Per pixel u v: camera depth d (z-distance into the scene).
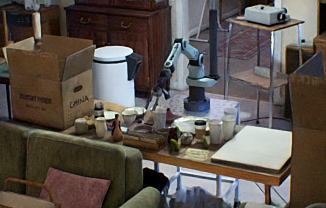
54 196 3.773
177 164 3.946
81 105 4.461
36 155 4.004
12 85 4.475
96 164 3.815
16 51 4.363
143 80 7.148
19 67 4.397
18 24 7.744
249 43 9.081
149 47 7.017
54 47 4.644
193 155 3.948
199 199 4.534
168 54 7.354
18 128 4.095
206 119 4.385
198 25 9.670
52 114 4.363
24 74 4.398
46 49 4.677
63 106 4.311
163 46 7.247
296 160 3.590
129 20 7.049
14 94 4.483
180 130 4.252
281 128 6.433
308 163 3.560
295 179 3.619
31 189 4.045
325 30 6.375
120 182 3.803
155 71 7.169
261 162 3.779
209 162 3.863
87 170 3.839
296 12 6.663
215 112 4.672
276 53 6.856
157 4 7.089
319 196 3.576
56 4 8.007
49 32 7.833
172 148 4.055
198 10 9.620
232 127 4.120
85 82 4.469
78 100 4.429
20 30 7.727
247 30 9.693
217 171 3.832
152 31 7.028
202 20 9.755
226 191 4.838
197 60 4.638
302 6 6.619
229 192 4.833
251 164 3.762
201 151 3.995
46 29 7.783
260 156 3.851
